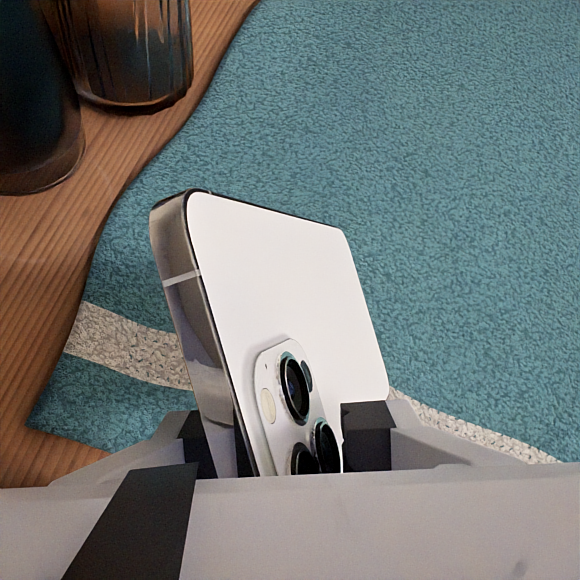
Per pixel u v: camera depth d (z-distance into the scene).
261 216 0.129
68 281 0.300
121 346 0.285
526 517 0.055
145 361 0.286
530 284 0.351
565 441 0.312
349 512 0.058
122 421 0.270
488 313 0.336
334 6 0.419
